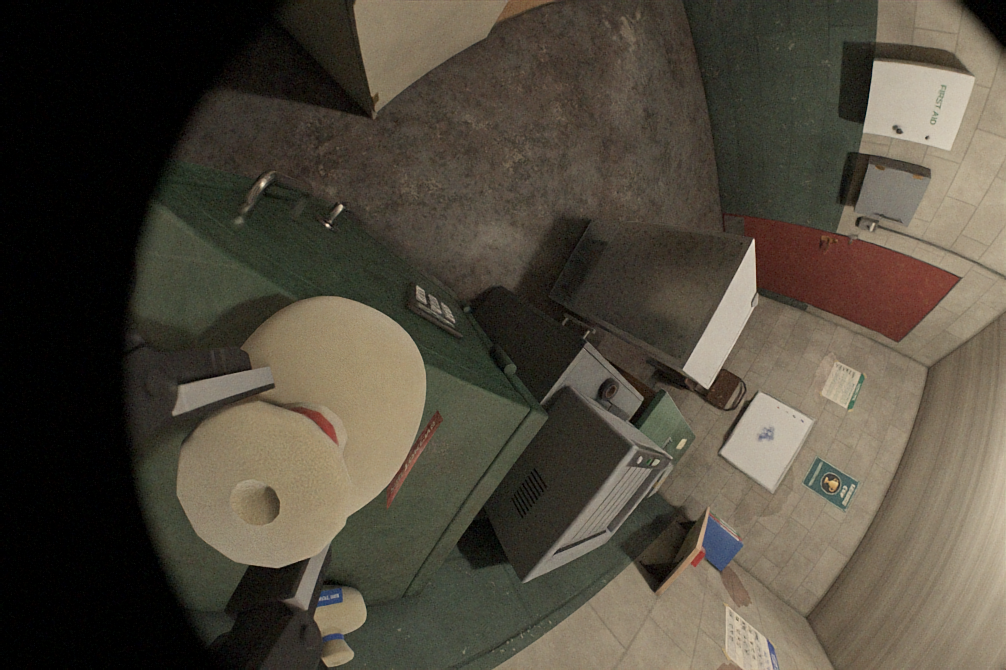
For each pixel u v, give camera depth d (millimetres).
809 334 2055
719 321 693
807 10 382
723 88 999
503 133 646
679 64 872
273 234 88
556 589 498
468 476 250
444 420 199
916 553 669
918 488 926
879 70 380
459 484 244
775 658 586
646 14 600
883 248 1108
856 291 1529
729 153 1392
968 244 613
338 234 221
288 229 112
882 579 778
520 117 646
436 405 187
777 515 1581
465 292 859
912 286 1097
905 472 1133
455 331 294
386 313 180
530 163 772
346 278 159
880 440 1405
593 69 677
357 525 160
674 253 754
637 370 2181
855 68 480
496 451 266
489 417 237
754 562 1496
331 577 143
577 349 535
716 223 1956
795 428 1789
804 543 1392
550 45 529
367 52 146
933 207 676
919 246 890
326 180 362
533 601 424
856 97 590
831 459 1556
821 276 1702
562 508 412
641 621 543
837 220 1236
